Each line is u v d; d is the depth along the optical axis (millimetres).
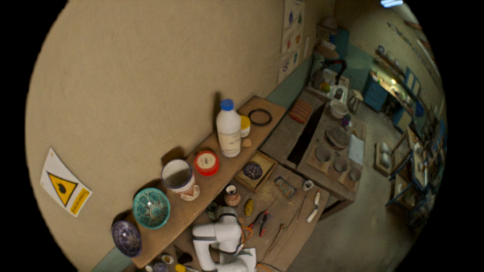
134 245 291
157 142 405
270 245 683
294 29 800
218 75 491
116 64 212
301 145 2176
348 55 2874
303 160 1146
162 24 248
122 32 183
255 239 715
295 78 1287
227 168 510
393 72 1933
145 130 353
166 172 386
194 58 377
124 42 201
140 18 196
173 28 276
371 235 1024
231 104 400
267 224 774
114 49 190
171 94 376
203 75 437
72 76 124
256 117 663
